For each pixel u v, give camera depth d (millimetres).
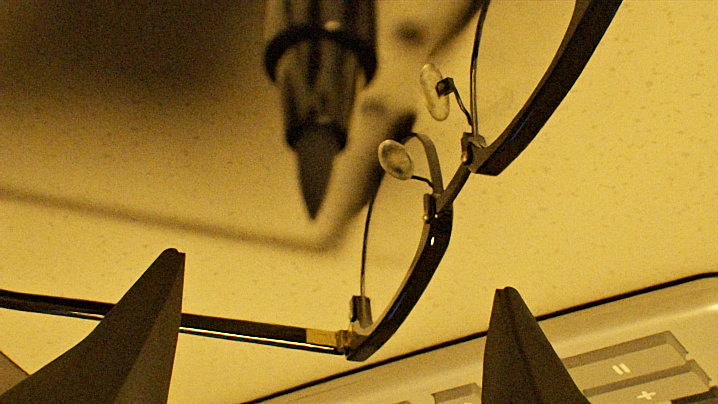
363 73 53
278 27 52
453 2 249
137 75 269
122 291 345
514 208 308
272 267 333
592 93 271
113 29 257
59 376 128
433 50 261
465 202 306
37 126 285
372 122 281
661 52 260
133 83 271
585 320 341
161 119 282
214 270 335
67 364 130
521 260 328
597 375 348
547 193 303
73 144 290
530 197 304
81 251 328
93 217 315
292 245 324
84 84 272
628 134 283
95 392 125
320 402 380
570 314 345
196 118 281
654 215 309
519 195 304
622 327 335
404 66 265
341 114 50
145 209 312
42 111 280
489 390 159
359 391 374
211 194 306
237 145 289
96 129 285
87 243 325
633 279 335
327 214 312
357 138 286
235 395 397
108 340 136
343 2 52
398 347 369
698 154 289
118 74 269
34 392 124
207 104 277
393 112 278
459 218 312
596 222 313
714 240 318
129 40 260
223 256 329
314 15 52
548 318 353
